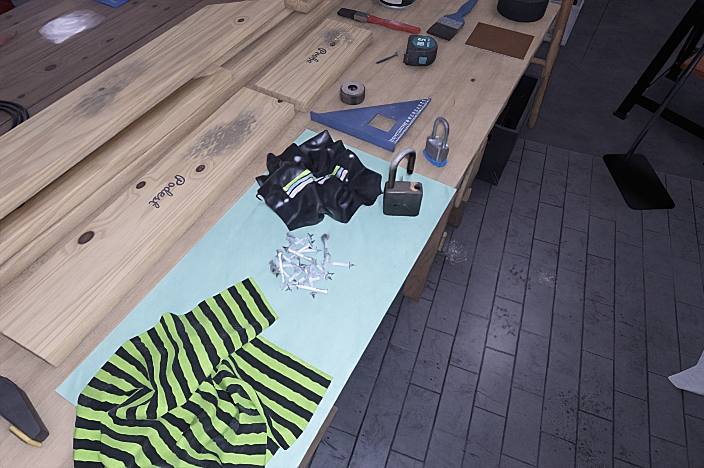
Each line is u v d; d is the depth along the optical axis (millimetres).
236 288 648
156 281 656
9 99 943
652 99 2245
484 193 1847
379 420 1307
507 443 1277
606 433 1300
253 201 750
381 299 644
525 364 1417
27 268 665
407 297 1551
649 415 1333
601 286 1593
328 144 793
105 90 791
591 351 1447
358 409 1324
